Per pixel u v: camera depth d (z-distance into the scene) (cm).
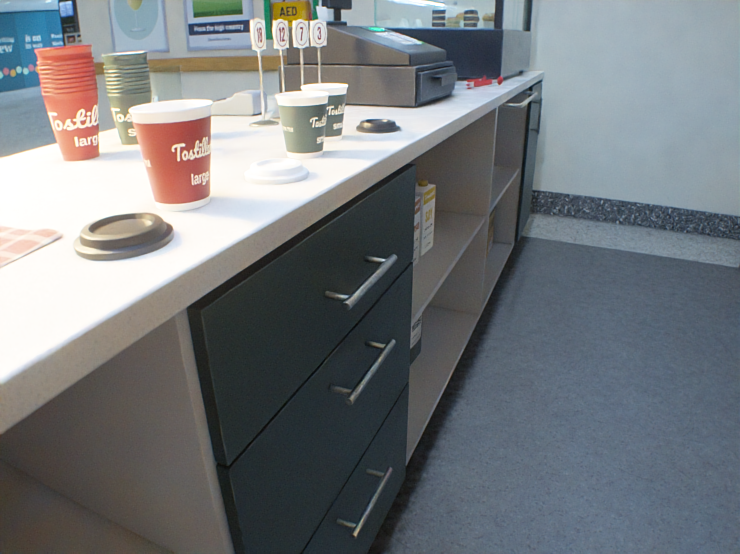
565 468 145.5
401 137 95.8
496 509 133.2
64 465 68.7
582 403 171.7
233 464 55.4
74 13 1257.1
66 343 33.7
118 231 48.5
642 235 313.9
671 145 304.7
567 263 276.0
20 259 46.0
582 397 174.6
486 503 135.1
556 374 187.0
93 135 83.9
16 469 77.0
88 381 57.0
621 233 316.9
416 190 148.2
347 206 73.6
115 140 99.7
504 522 129.3
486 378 185.8
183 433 53.1
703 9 269.6
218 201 61.1
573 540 123.1
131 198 63.0
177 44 413.0
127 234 46.4
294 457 68.7
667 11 277.8
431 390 160.9
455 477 143.9
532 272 266.1
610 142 318.6
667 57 287.3
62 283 41.3
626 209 328.2
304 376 67.8
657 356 195.4
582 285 252.1
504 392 178.3
